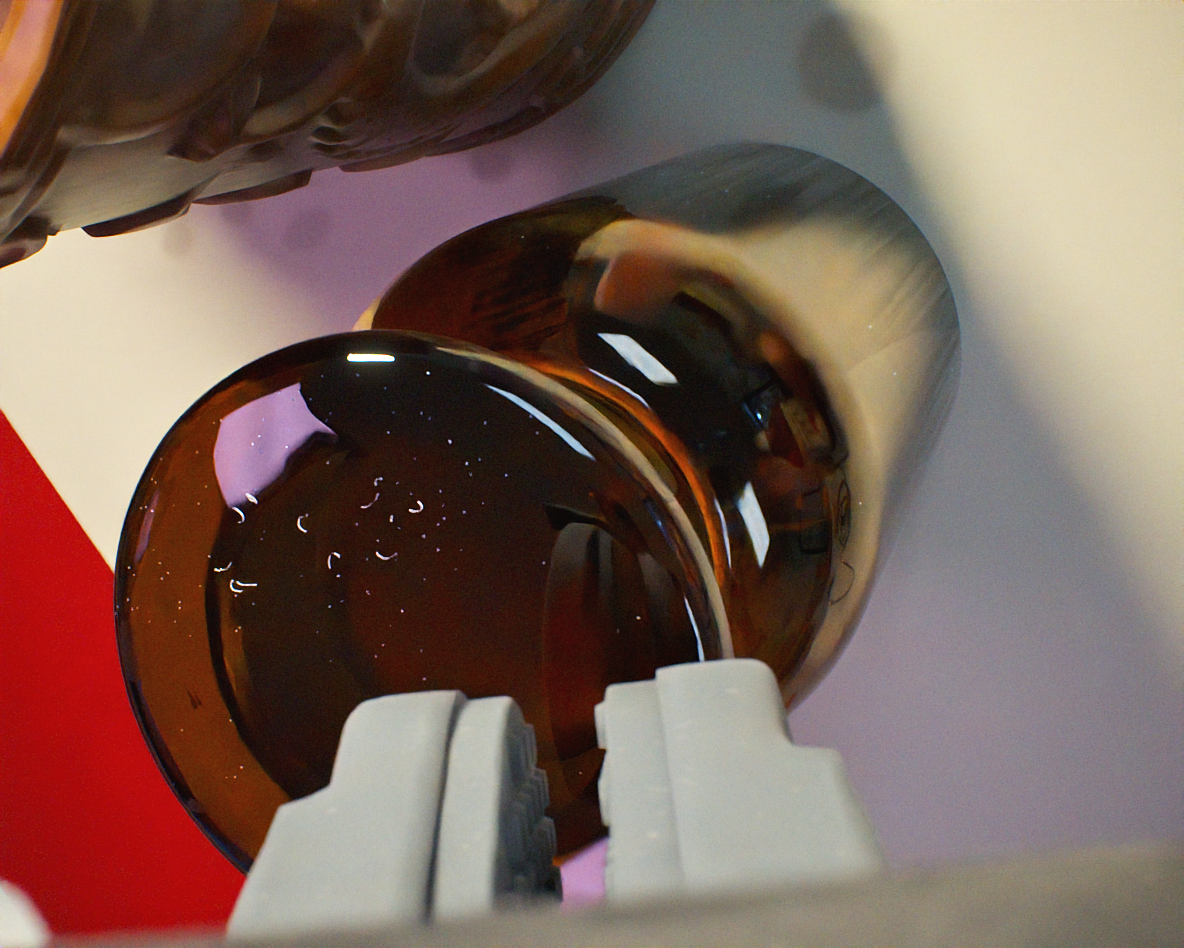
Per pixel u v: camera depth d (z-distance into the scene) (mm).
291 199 267
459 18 170
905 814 256
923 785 253
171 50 118
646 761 78
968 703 245
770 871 66
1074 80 209
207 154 138
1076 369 222
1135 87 206
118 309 291
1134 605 229
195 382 289
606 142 240
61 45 104
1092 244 215
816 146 227
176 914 762
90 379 299
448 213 256
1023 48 211
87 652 728
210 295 281
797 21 222
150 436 297
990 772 247
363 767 80
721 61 229
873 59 220
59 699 747
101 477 306
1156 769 235
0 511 722
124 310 290
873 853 67
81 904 790
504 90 198
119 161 130
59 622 729
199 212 276
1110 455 223
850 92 222
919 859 258
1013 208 218
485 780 78
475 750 81
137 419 297
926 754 251
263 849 75
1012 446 229
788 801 71
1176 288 212
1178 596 226
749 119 230
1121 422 221
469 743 82
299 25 137
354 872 70
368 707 89
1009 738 244
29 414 309
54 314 298
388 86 160
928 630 244
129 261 286
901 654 247
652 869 69
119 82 114
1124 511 225
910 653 246
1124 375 219
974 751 247
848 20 219
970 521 235
